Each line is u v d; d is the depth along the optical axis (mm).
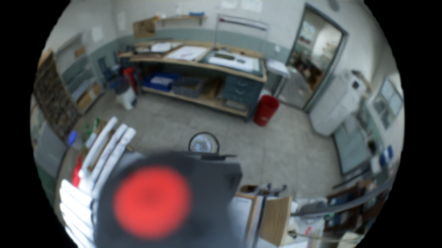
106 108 1744
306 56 3400
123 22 1549
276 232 280
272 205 428
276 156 1504
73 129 1114
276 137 1721
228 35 1621
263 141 1655
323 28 2420
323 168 1355
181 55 1458
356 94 963
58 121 707
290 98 2501
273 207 410
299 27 1107
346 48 849
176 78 2029
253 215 428
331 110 1426
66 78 831
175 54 1483
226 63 1335
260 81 1271
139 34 1819
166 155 52
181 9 1373
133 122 1628
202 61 1340
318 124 1754
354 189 505
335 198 875
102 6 783
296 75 3643
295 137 1751
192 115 1849
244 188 1033
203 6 1298
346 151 1247
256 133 1739
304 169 1367
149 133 1546
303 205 448
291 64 4500
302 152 1562
